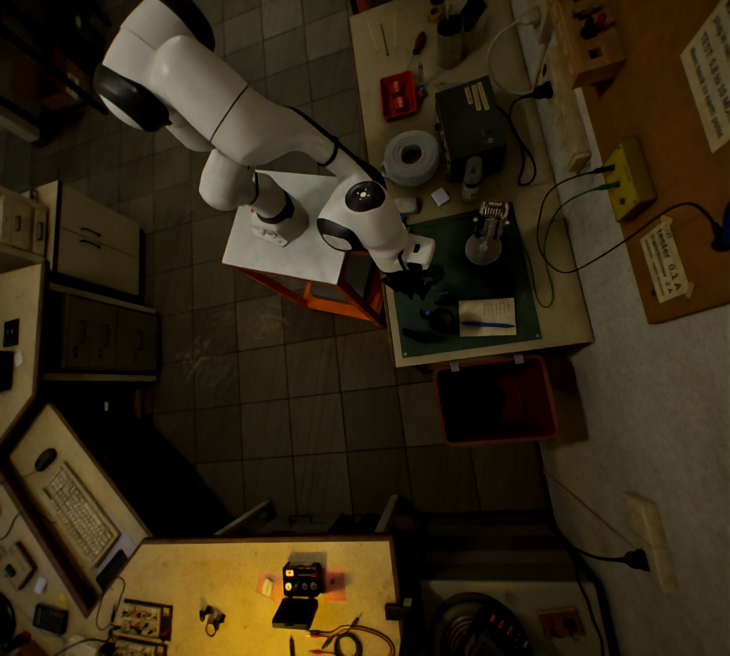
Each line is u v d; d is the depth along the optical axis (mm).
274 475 1938
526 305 897
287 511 1885
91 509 1399
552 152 923
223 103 483
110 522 1382
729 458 490
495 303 909
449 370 1031
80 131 2842
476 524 1531
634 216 581
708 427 521
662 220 521
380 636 993
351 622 1022
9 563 1342
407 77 1087
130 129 2693
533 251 917
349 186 640
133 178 2598
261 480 1953
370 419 1851
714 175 421
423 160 978
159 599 1190
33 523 1393
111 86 490
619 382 764
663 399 618
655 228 540
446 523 1580
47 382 2089
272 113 527
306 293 1905
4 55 2693
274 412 1999
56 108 2816
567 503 1287
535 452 1627
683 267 496
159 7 486
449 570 1181
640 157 541
